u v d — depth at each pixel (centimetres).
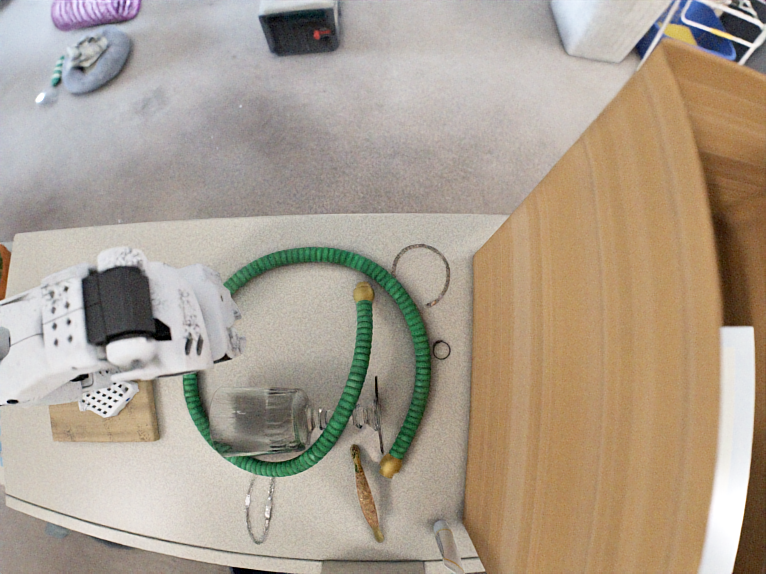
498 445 28.8
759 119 13.1
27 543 113.3
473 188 142.3
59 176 144.6
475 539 31.4
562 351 19.3
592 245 16.7
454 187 142.3
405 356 41.0
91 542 115.8
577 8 135.8
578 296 17.9
